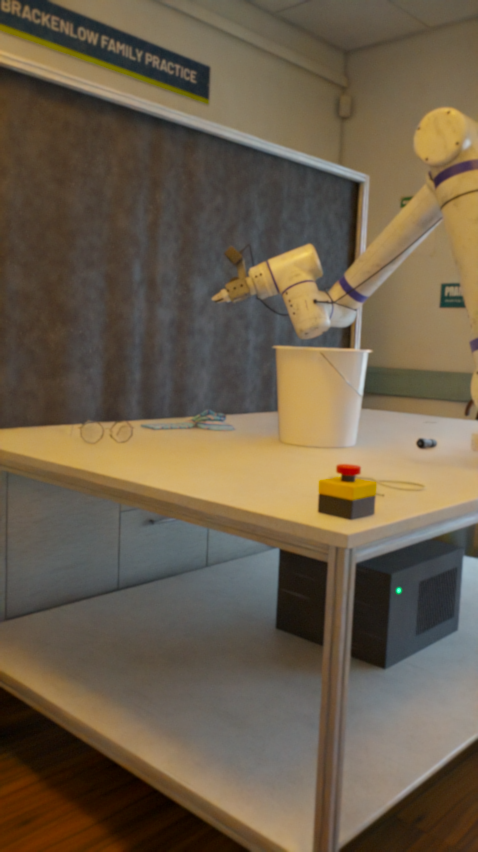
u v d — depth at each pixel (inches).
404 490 57.24
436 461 72.72
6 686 71.37
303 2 135.93
